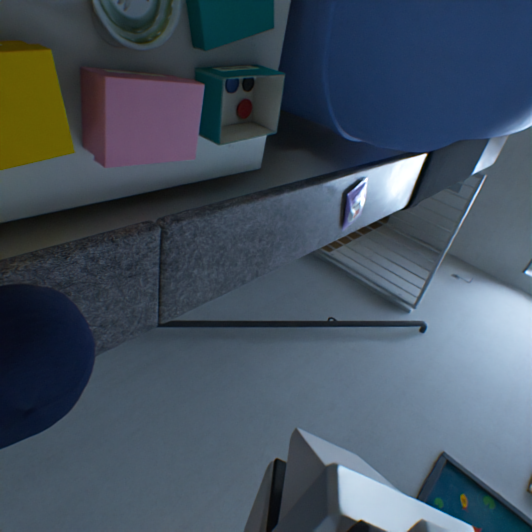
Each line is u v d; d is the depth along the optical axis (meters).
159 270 0.510
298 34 0.621
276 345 1.876
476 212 2.805
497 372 1.987
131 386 1.544
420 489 1.395
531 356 2.145
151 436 1.386
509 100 0.534
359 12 0.538
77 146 0.401
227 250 0.586
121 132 0.370
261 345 1.858
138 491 1.228
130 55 0.393
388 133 0.643
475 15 0.470
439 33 0.491
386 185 0.929
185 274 0.542
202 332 1.862
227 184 0.631
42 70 0.297
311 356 1.855
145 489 1.236
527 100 0.541
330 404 1.640
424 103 0.556
